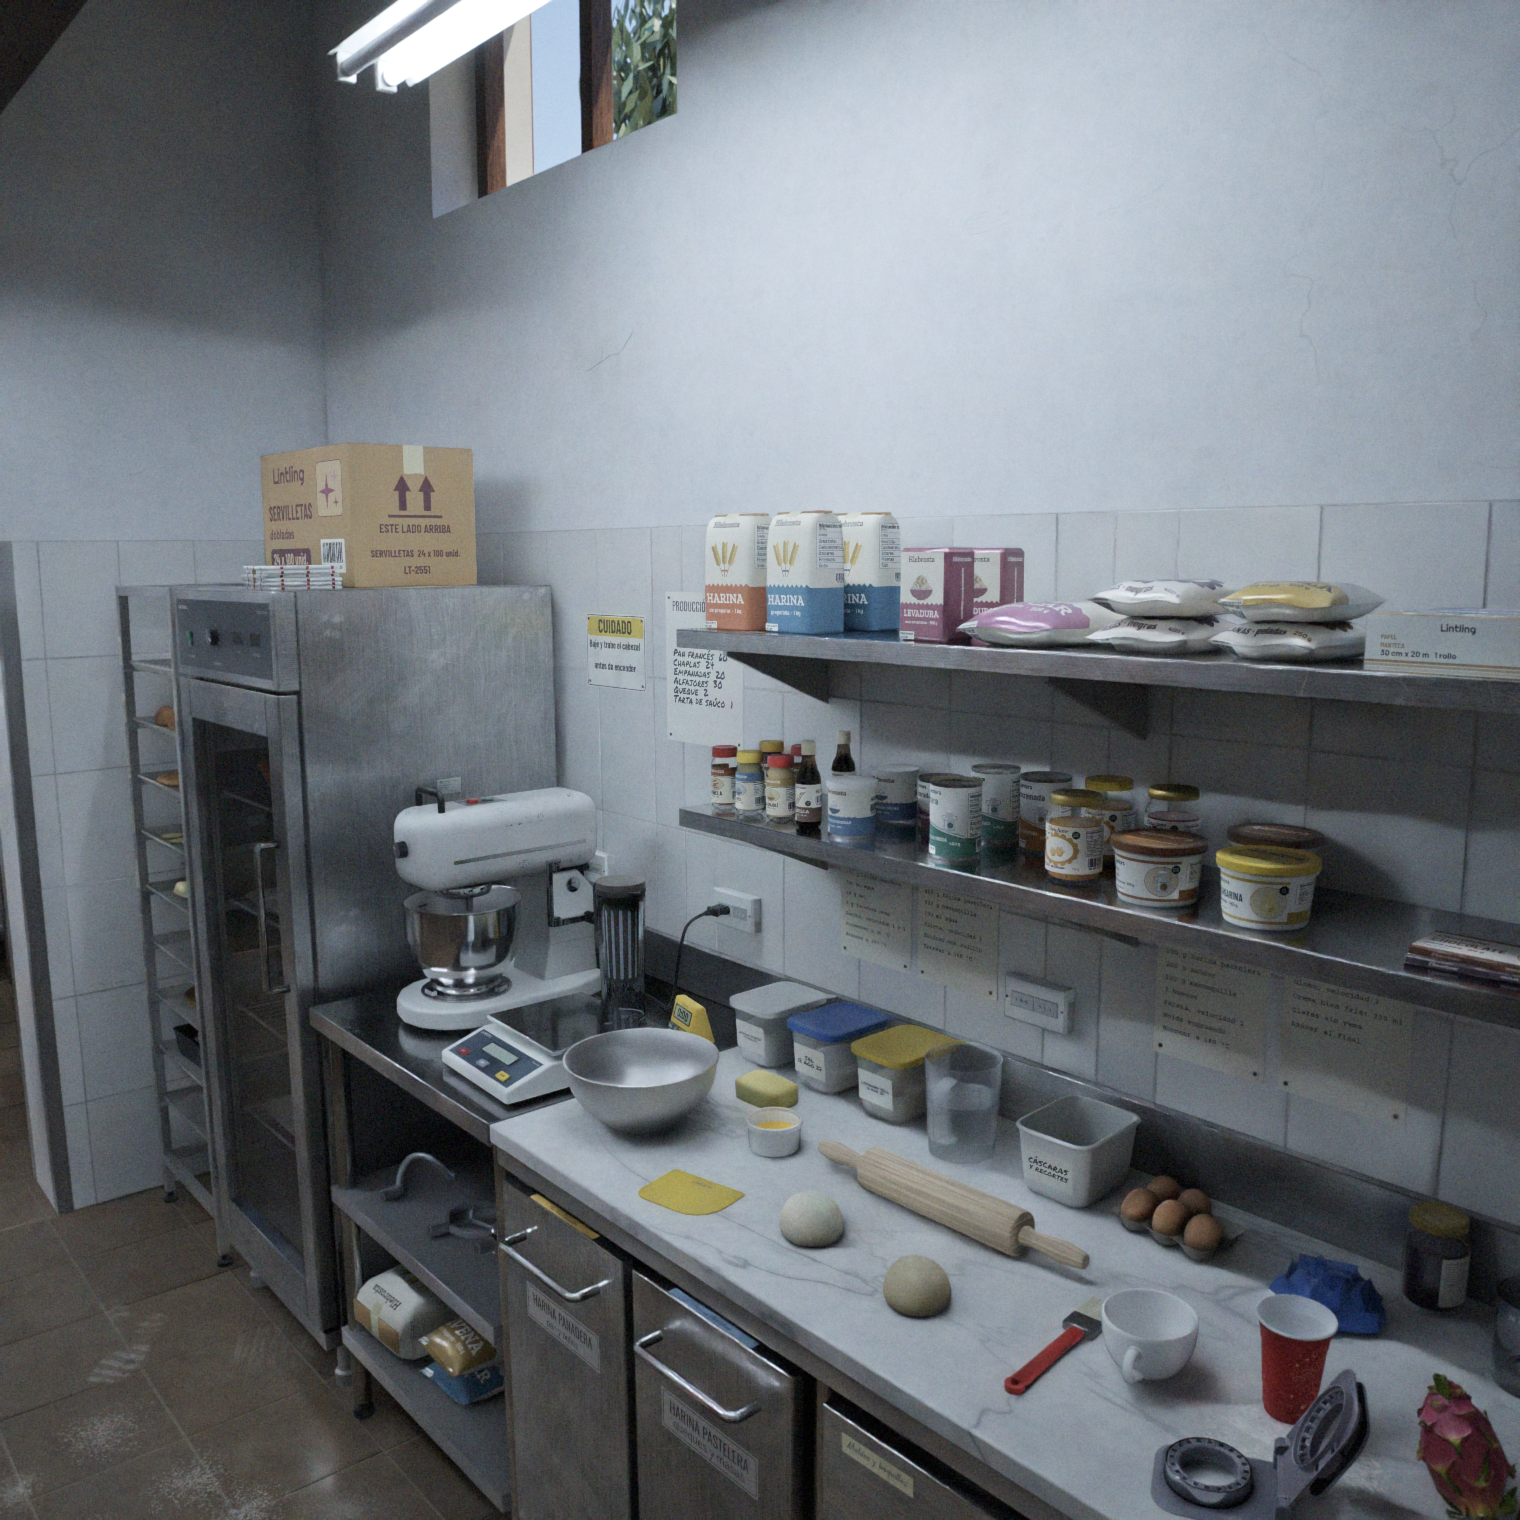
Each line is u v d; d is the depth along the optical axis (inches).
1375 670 51.57
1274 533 64.65
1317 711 63.89
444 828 93.72
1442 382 57.93
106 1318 119.29
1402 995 51.05
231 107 138.13
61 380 130.40
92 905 137.79
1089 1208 69.04
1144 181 68.13
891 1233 66.71
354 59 79.88
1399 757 61.05
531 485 116.89
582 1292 71.78
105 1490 96.43
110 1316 119.67
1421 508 59.09
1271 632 56.15
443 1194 101.87
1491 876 58.37
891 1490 55.53
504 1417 93.93
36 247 127.45
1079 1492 47.58
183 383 138.29
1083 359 72.18
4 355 126.73
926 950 85.51
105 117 130.12
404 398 133.89
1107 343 70.91
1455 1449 45.64
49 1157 138.53
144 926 137.07
